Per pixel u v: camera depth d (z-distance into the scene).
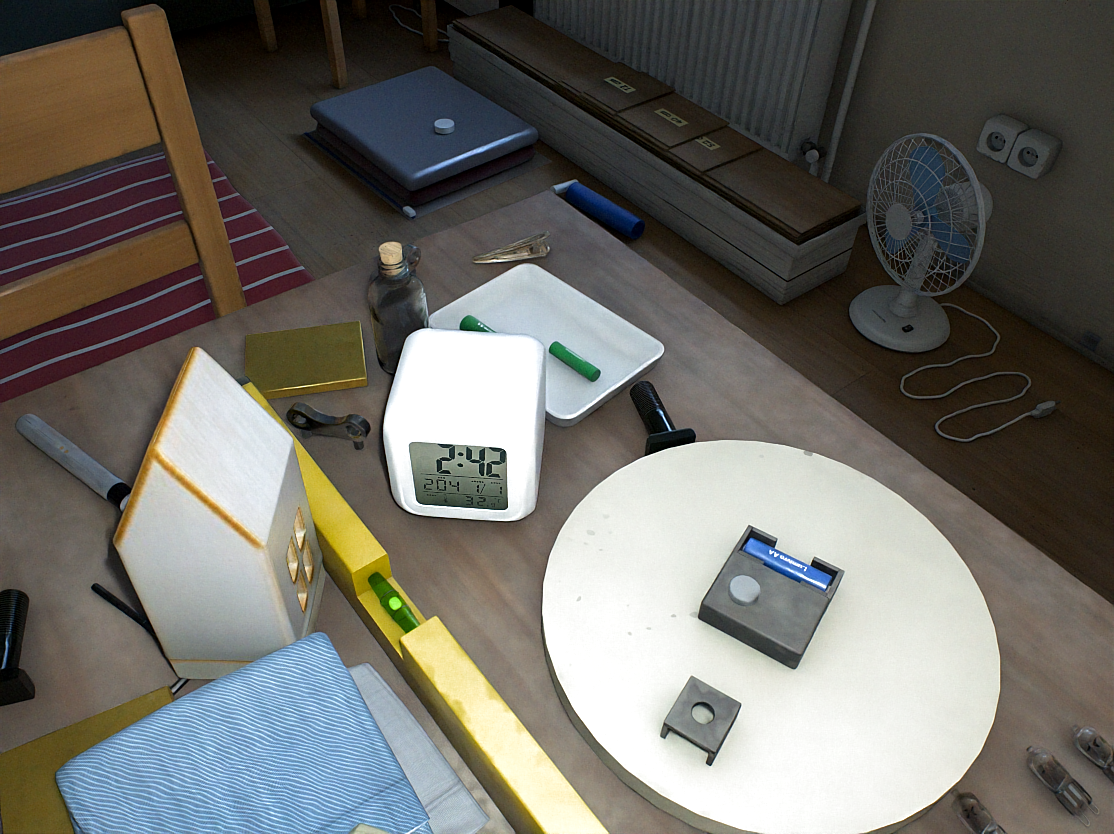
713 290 1.951
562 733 0.463
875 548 0.525
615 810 0.436
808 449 0.607
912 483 0.588
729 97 2.152
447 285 0.724
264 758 0.428
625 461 0.595
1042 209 1.780
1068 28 1.597
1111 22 1.537
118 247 0.885
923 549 0.526
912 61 1.871
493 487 0.525
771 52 1.993
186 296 1.887
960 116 1.837
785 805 0.419
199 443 0.378
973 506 0.575
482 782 0.436
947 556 0.522
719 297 1.934
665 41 2.241
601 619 0.488
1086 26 1.571
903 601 0.500
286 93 2.550
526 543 0.547
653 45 2.281
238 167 2.263
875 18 1.897
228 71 2.640
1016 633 0.510
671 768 0.431
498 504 0.536
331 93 2.555
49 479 0.573
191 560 0.401
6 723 0.458
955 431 1.668
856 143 2.072
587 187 2.233
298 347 0.654
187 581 0.412
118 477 0.575
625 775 0.435
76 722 0.460
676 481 0.558
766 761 0.434
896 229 1.676
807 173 1.964
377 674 0.472
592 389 0.639
